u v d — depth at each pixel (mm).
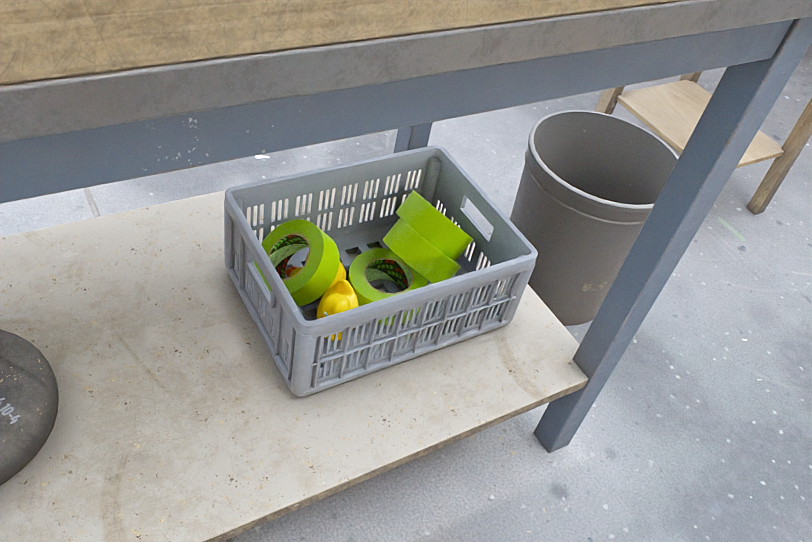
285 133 525
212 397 1052
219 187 1718
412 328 1096
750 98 819
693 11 612
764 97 825
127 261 1209
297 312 965
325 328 970
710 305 1701
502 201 1853
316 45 454
